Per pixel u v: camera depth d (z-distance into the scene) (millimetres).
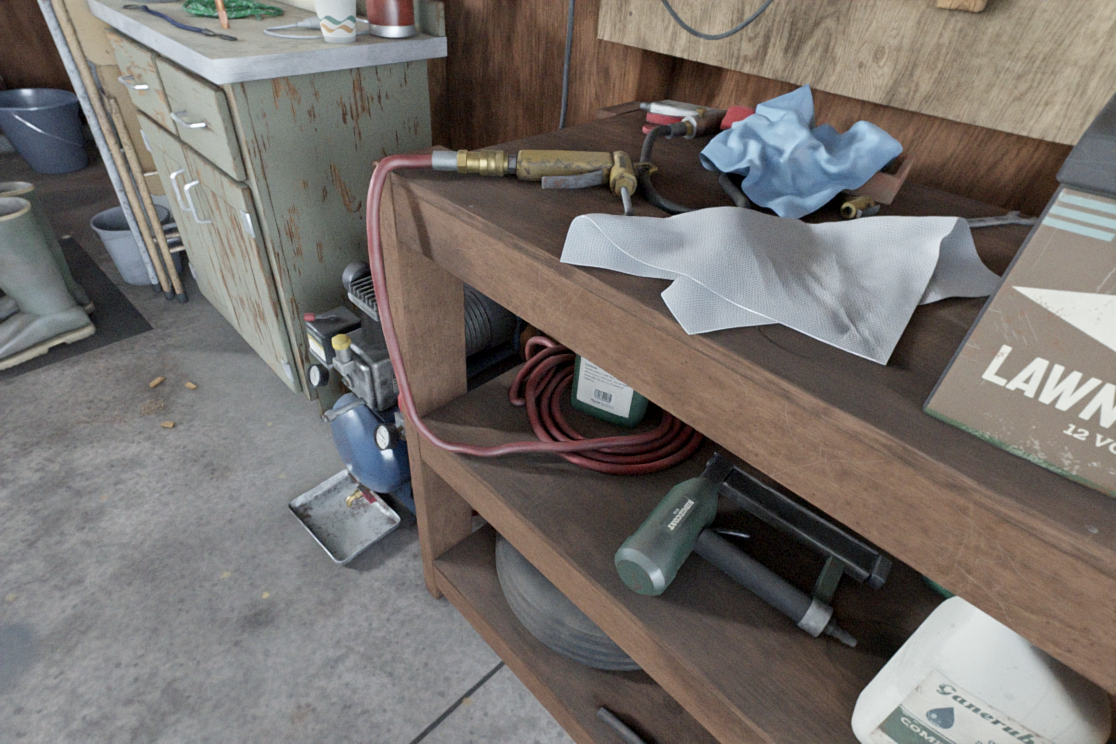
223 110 992
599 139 705
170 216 1970
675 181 609
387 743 900
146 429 1384
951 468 306
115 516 1192
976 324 301
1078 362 279
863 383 359
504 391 857
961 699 419
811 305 422
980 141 700
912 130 744
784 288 436
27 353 1535
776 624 596
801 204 552
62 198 2326
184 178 1321
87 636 1003
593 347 474
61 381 1498
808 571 647
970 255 491
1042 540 289
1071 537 279
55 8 1266
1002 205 709
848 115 789
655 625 589
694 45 798
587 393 800
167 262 1701
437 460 807
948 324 418
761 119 587
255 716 920
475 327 1133
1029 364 292
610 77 1035
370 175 1208
